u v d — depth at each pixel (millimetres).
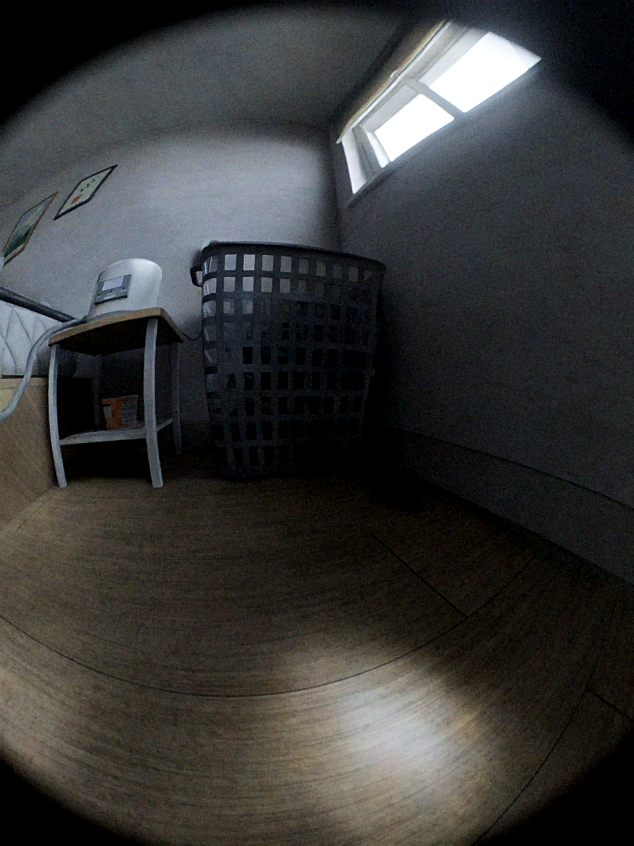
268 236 694
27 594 66
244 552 280
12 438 195
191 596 192
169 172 404
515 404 300
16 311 125
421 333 495
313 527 345
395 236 482
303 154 570
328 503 423
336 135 434
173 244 590
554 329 192
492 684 60
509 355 295
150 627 136
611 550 79
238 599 200
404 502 374
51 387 317
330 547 296
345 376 580
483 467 364
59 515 258
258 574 241
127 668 77
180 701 68
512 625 114
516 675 54
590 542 129
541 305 200
